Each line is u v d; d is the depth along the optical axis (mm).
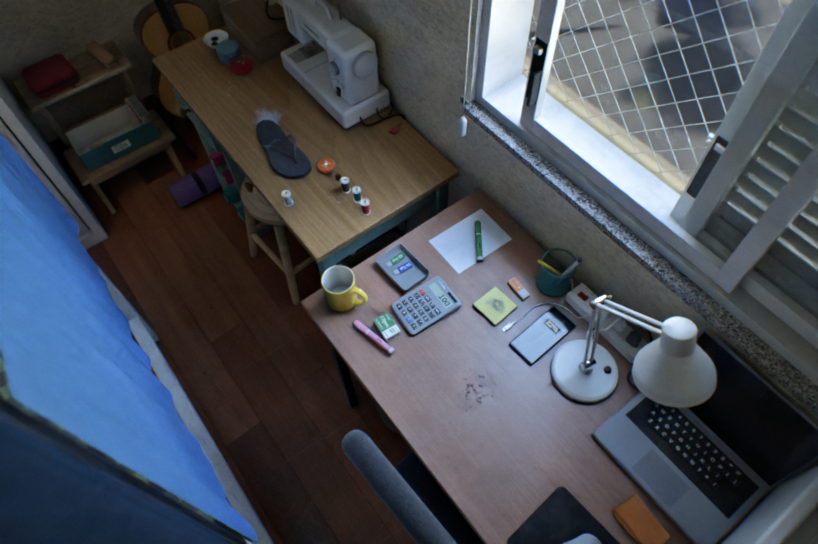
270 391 2194
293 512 1975
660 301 1345
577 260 1408
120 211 2645
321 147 1803
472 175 1734
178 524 885
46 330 730
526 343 1444
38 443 553
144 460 773
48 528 656
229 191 2546
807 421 1139
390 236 2334
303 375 2223
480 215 1656
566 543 1194
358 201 1687
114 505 718
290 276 2252
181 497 860
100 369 872
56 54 2365
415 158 1771
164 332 2330
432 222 1648
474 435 1341
